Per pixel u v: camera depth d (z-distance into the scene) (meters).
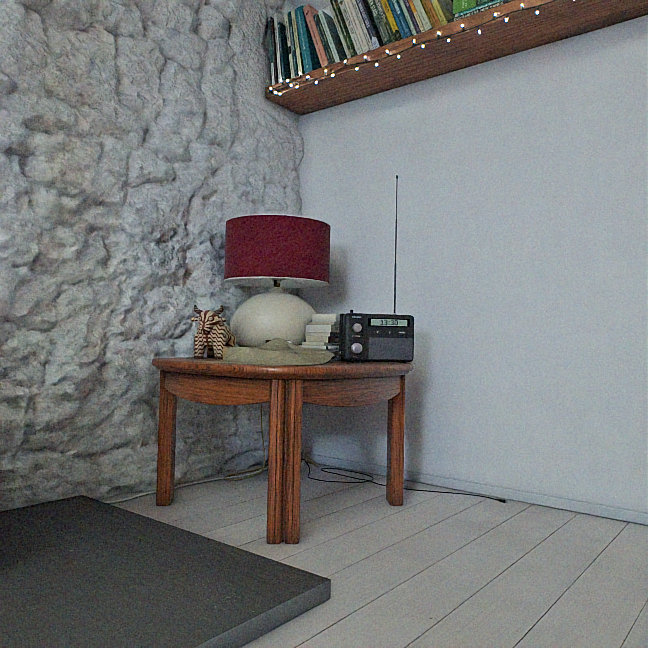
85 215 1.826
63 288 1.781
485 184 2.086
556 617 1.125
